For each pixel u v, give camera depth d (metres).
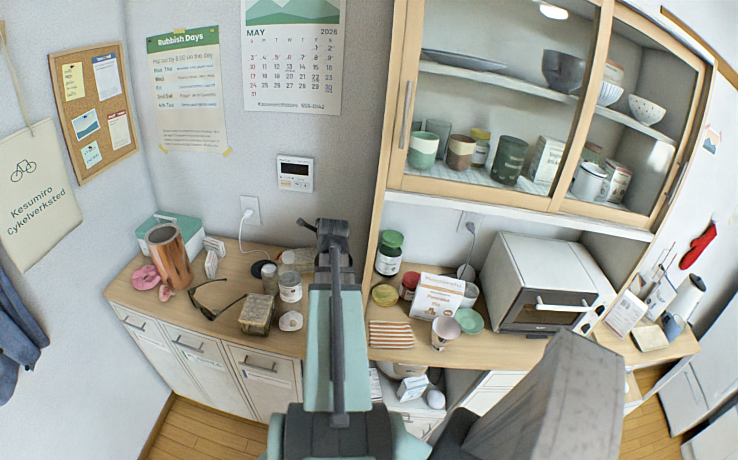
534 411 0.221
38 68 0.469
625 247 0.601
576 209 0.536
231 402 1.112
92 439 0.699
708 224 0.647
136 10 0.695
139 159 0.982
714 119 0.445
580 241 0.835
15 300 0.452
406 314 0.838
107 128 0.783
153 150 0.990
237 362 0.848
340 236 0.656
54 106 0.563
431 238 0.967
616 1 0.285
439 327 0.750
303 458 0.283
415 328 0.795
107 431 0.789
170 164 1.012
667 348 0.594
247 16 0.688
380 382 1.015
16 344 0.437
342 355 0.378
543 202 0.528
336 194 0.962
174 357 0.961
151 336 0.906
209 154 0.961
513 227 0.883
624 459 0.808
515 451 0.201
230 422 1.241
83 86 0.639
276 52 0.738
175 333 0.836
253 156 0.937
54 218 0.581
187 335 0.821
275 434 0.309
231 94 0.830
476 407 0.834
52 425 0.536
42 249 0.543
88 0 0.539
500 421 0.320
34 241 0.517
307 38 0.705
